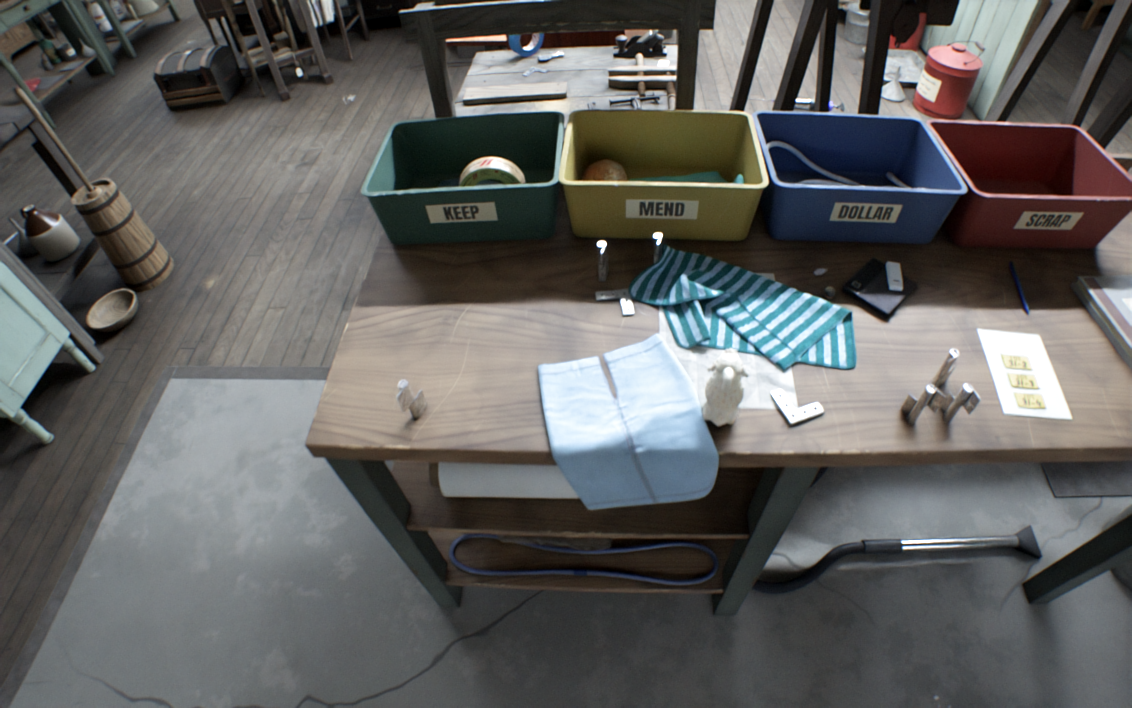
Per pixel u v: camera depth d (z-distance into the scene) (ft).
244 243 8.731
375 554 5.591
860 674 4.622
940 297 3.394
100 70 14.130
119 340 7.649
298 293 7.921
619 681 4.770
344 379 3.291
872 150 4.021
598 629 5.054
